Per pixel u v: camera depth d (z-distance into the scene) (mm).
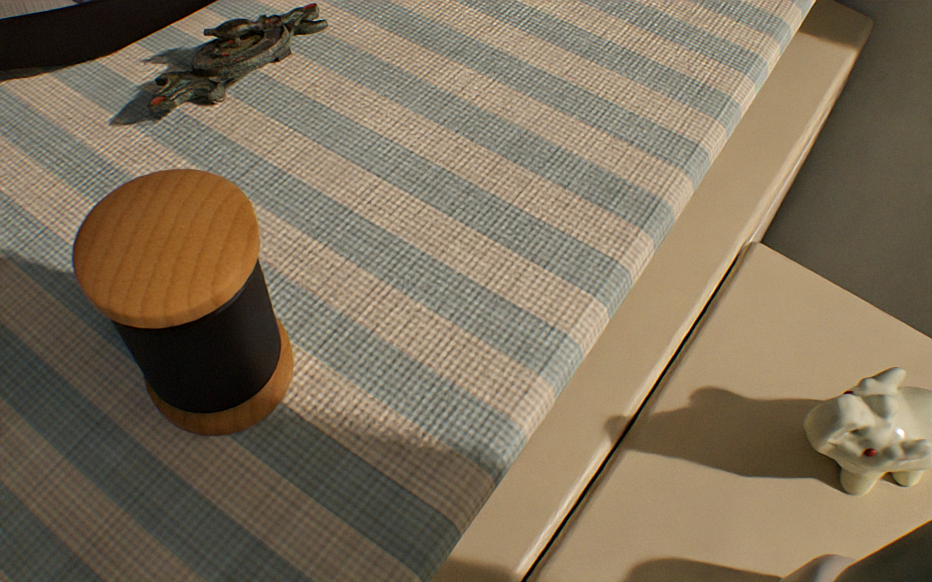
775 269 262
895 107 384
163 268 110
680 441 223
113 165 178
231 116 189
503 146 187
